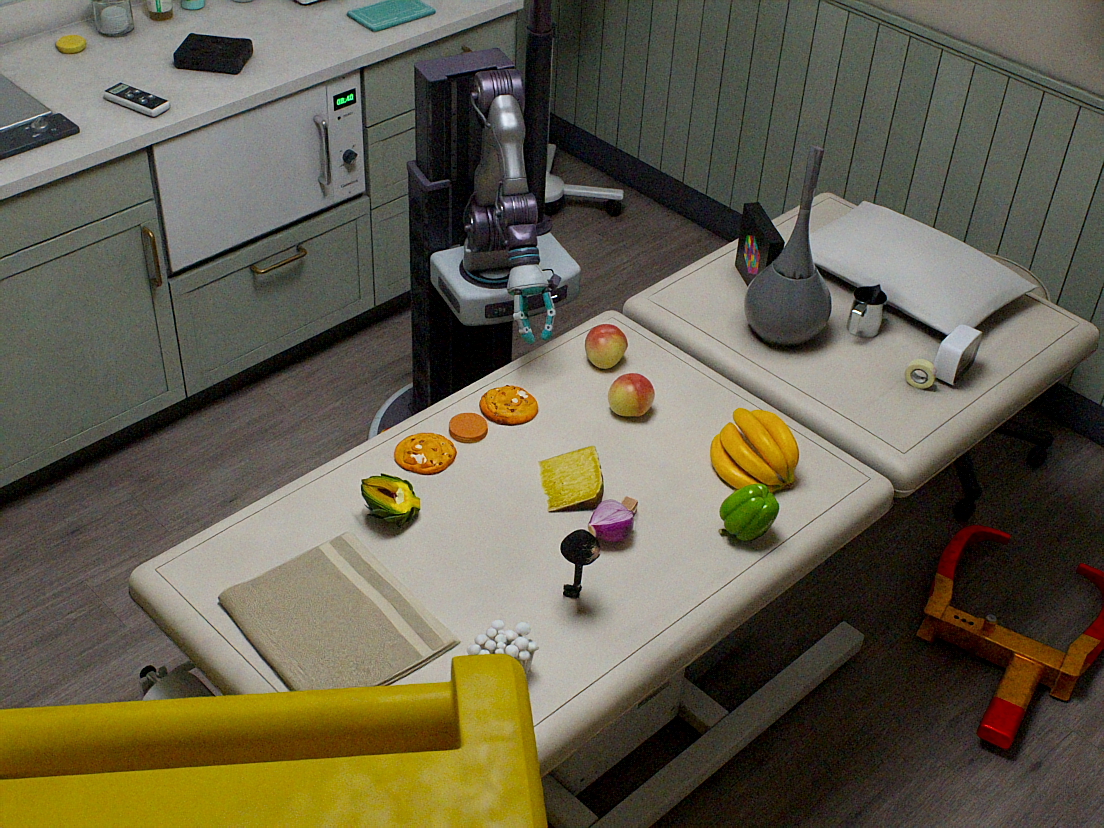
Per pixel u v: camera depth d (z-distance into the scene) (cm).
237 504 344.8
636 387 257.1
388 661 214.6
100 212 312.1
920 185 377.2
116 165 308.9
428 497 243.9
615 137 457.4
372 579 227.5
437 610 224.2
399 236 382.7
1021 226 359.6
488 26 366.5
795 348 279.5
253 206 341.0
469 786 130.3
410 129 365.5
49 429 332.4
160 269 331.1
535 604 225.8
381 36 347.6
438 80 274.6
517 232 261.7
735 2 397.1
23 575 325.0
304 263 363.0
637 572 231.9
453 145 284.8
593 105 458.6
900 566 335.3
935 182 373.2
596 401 265.1
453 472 248.9
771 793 285.8
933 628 319.6
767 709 292.8
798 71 391.0
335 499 243.0
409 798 129.1
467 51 361.1
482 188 279.2
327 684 211.0
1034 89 340.6
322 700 141.3
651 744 294.1
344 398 376.7
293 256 354.0
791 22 385.6
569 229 442.8
